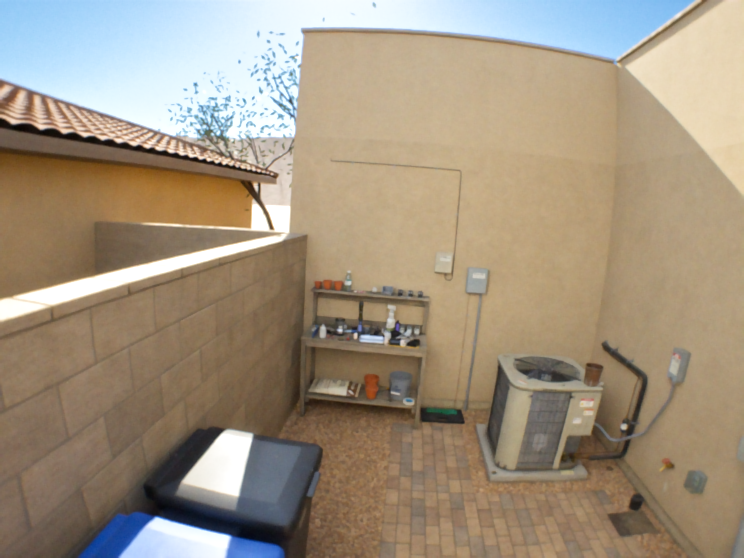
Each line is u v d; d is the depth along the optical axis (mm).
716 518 1902
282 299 3559
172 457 1623
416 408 3924
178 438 1832
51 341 1022
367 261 4263
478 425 3923
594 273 4073
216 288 2235
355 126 4068
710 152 2300
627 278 3562
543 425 3066
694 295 2472
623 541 2234
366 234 4223
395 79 3961
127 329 1433
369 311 4340
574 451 3209
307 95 4059
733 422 1900
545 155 3943
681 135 2651
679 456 2331
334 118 4073
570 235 4040
